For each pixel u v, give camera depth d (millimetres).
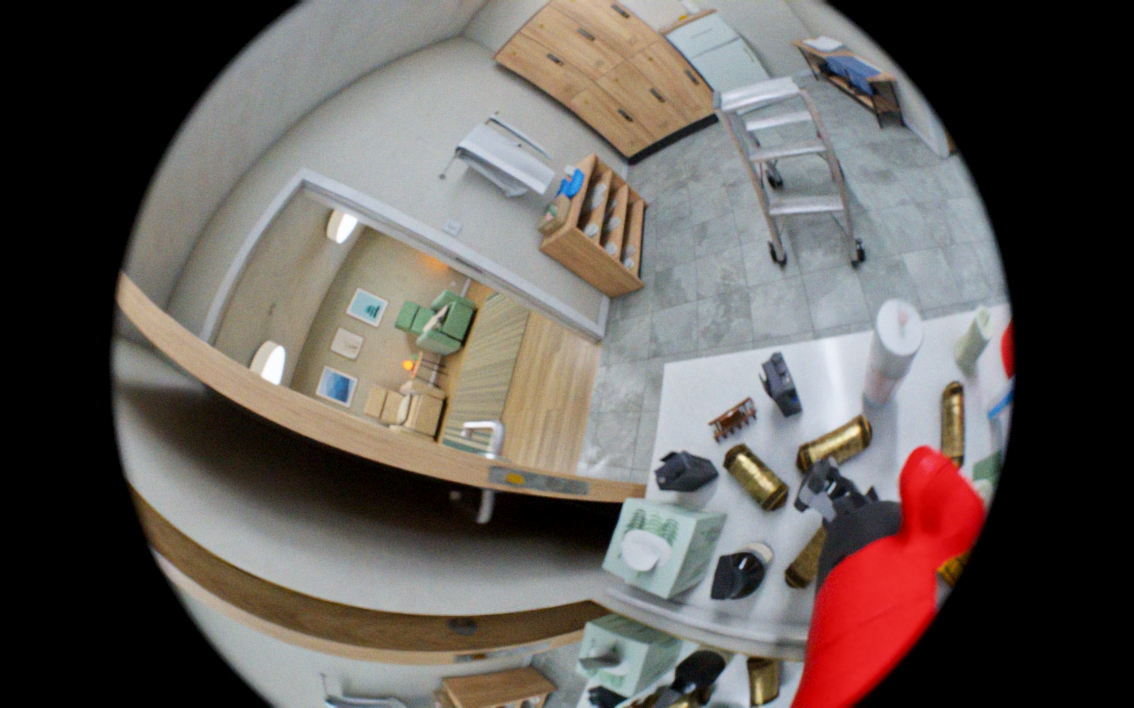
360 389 4072
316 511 356
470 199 1435
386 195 1121
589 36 1204
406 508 640
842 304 822
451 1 689
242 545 129
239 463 303
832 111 790
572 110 2025
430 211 1279
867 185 685
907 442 172
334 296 3869
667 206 1924
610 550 360
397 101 1104
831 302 868
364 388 4120
